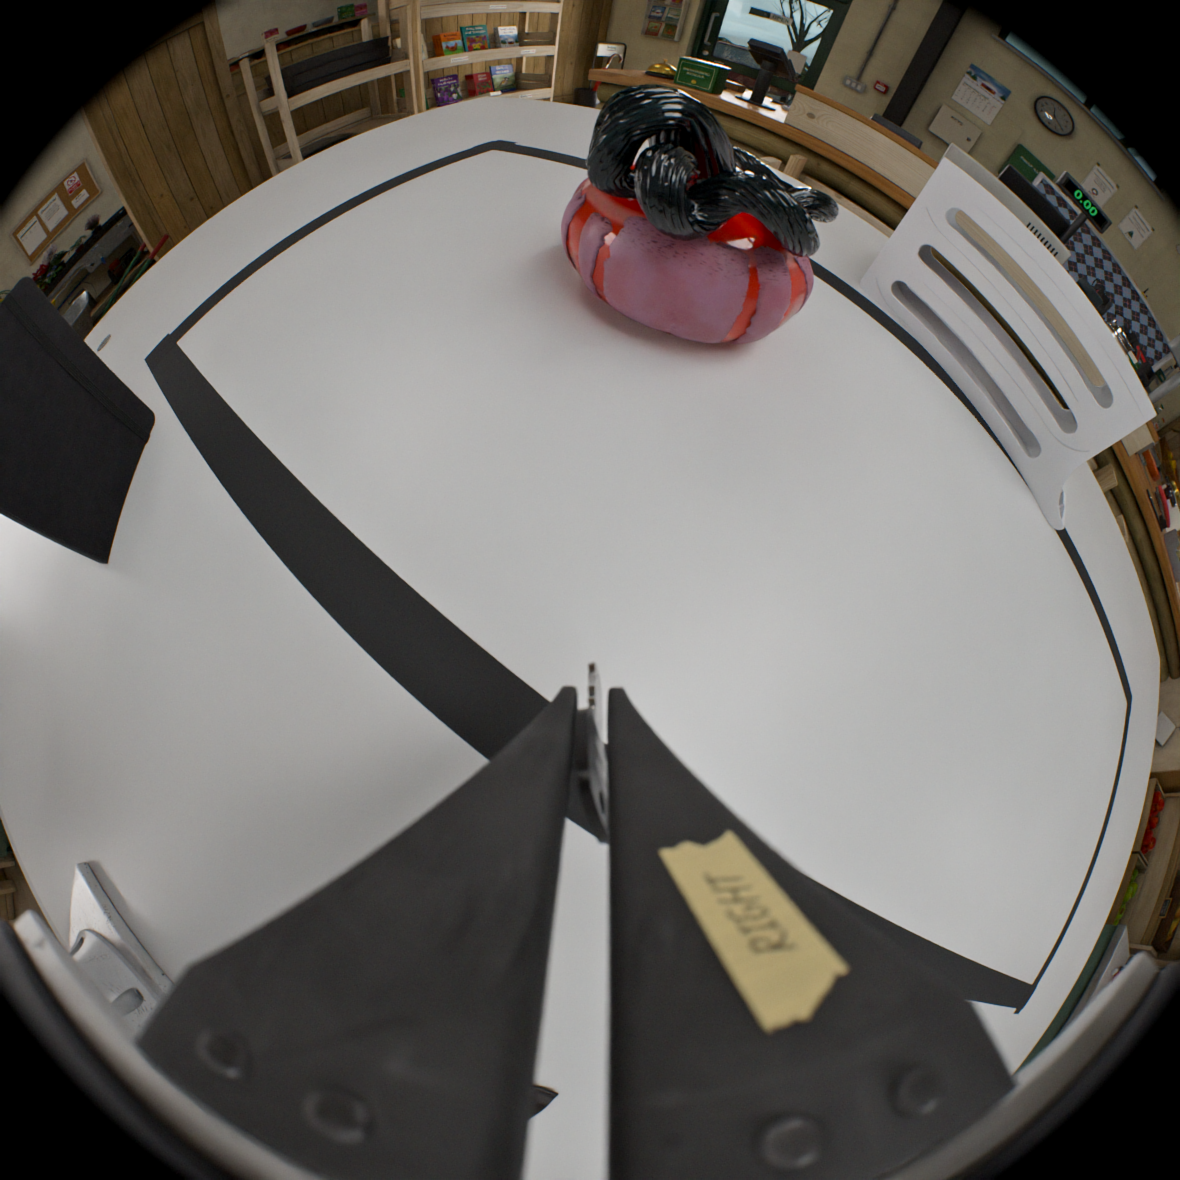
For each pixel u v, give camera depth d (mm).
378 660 168
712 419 213
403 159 288
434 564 180
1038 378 210
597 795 71
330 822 149
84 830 107
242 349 200
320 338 205
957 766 183
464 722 166
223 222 255
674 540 194
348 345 205
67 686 130
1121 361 90
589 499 194
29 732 107
